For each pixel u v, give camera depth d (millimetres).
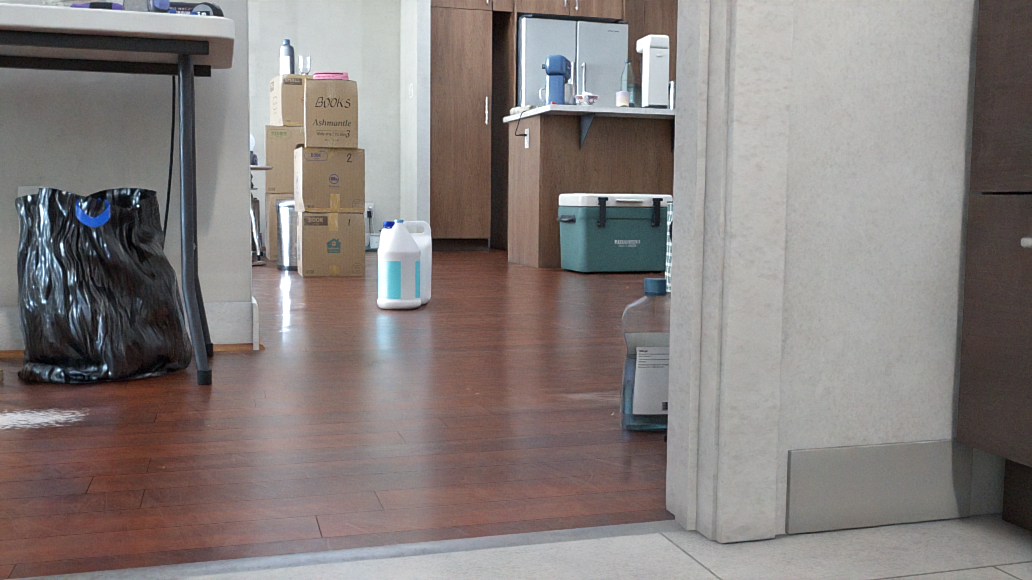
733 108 1075
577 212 5279
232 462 1441
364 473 1390
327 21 7671
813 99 1116
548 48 7374
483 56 7418
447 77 7354
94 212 2009
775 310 1110
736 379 1103
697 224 1130
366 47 7773
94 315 2015
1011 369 1098
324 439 1585
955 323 1199
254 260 5773
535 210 5774
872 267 1158
